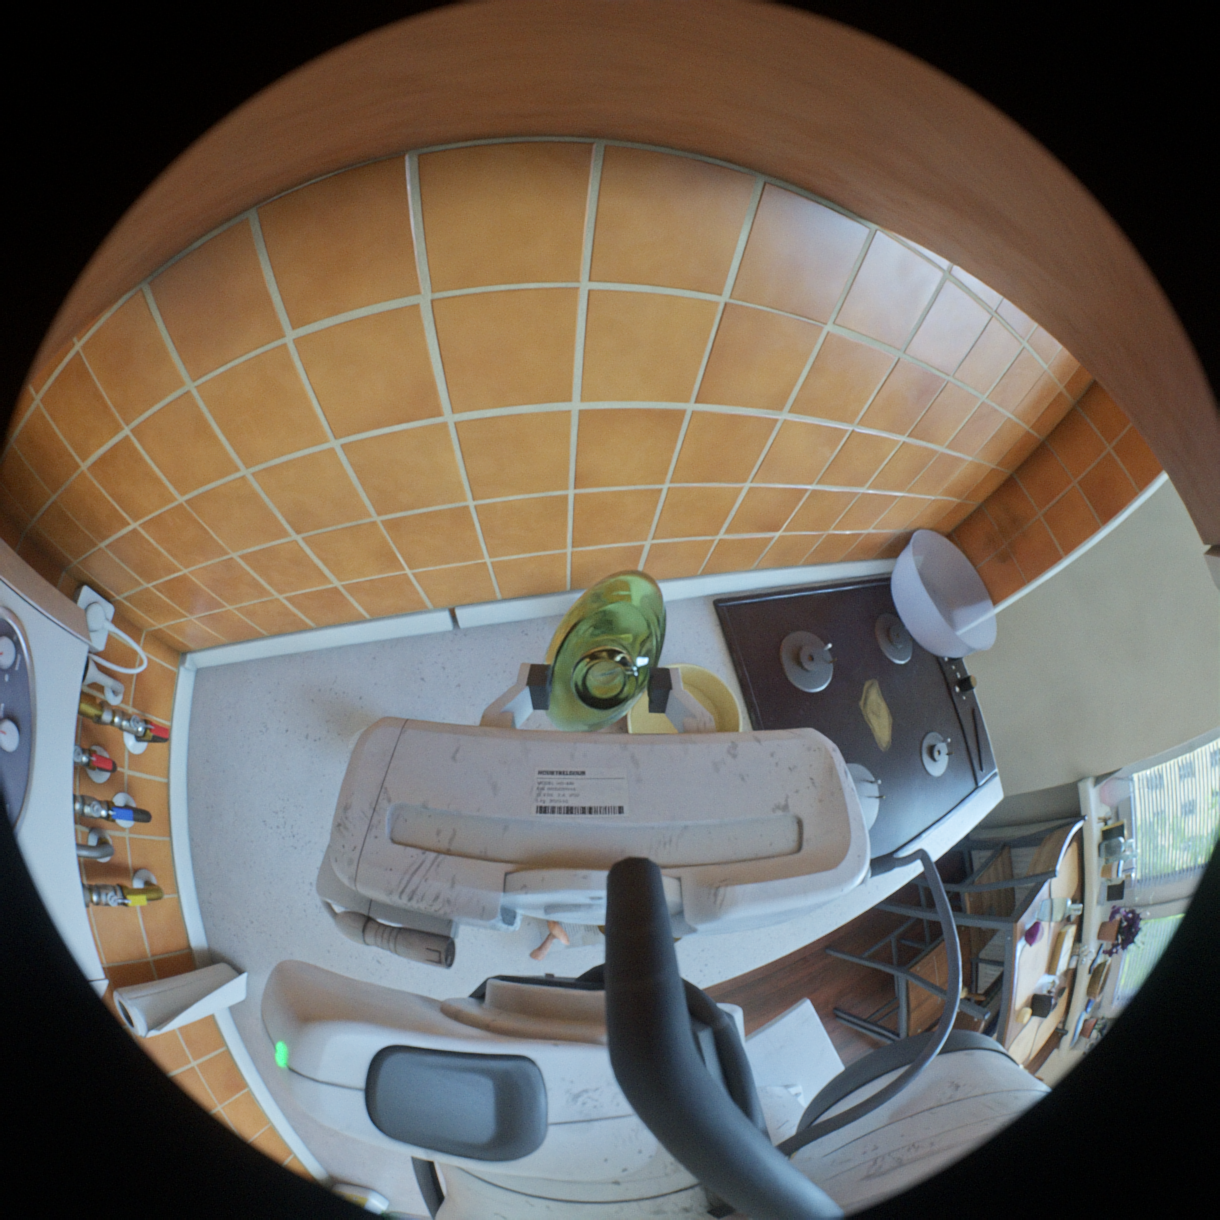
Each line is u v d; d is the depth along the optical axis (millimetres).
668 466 353
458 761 125
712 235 154
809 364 256
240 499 231
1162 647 306
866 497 454
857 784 472
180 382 114
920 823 458
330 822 378
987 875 764
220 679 421
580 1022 54
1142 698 377
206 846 299
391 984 292
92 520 127
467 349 203
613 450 322
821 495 437
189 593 295
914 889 1110
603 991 62
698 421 306
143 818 181
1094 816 481
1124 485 197
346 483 271
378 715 454
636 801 118
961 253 62
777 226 145
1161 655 309
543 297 183
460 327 187
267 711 421
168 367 98
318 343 156
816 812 112
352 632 479
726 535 489
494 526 380
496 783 120
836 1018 833
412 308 164
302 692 446
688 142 75
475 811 111
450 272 151
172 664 366
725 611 579
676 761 131
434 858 96
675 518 433
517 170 102
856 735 518
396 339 179
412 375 207
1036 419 295
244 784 365
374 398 212
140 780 236
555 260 161
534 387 246
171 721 341
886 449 364
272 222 69
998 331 185
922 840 449
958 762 512
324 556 341
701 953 367
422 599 470
